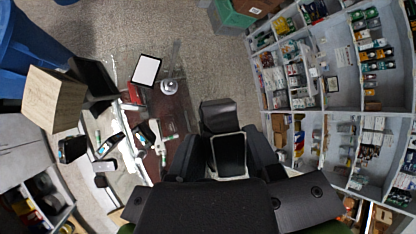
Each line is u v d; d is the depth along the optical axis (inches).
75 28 27.29
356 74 22.13
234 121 3.08
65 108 4.71
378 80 15.48
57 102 3.94
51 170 23.94
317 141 43.68
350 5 12.58
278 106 57.62
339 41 23.71
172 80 12.20
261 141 2.55
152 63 11.45
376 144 16.06
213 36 54.55
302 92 44.72
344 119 29.13
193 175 2.68
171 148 32.05
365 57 15.30
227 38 57.99
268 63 53.29
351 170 25.11
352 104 26.02
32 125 19.01
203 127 3.57
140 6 38.41
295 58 38.00
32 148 17.41
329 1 19.59
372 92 16.10
